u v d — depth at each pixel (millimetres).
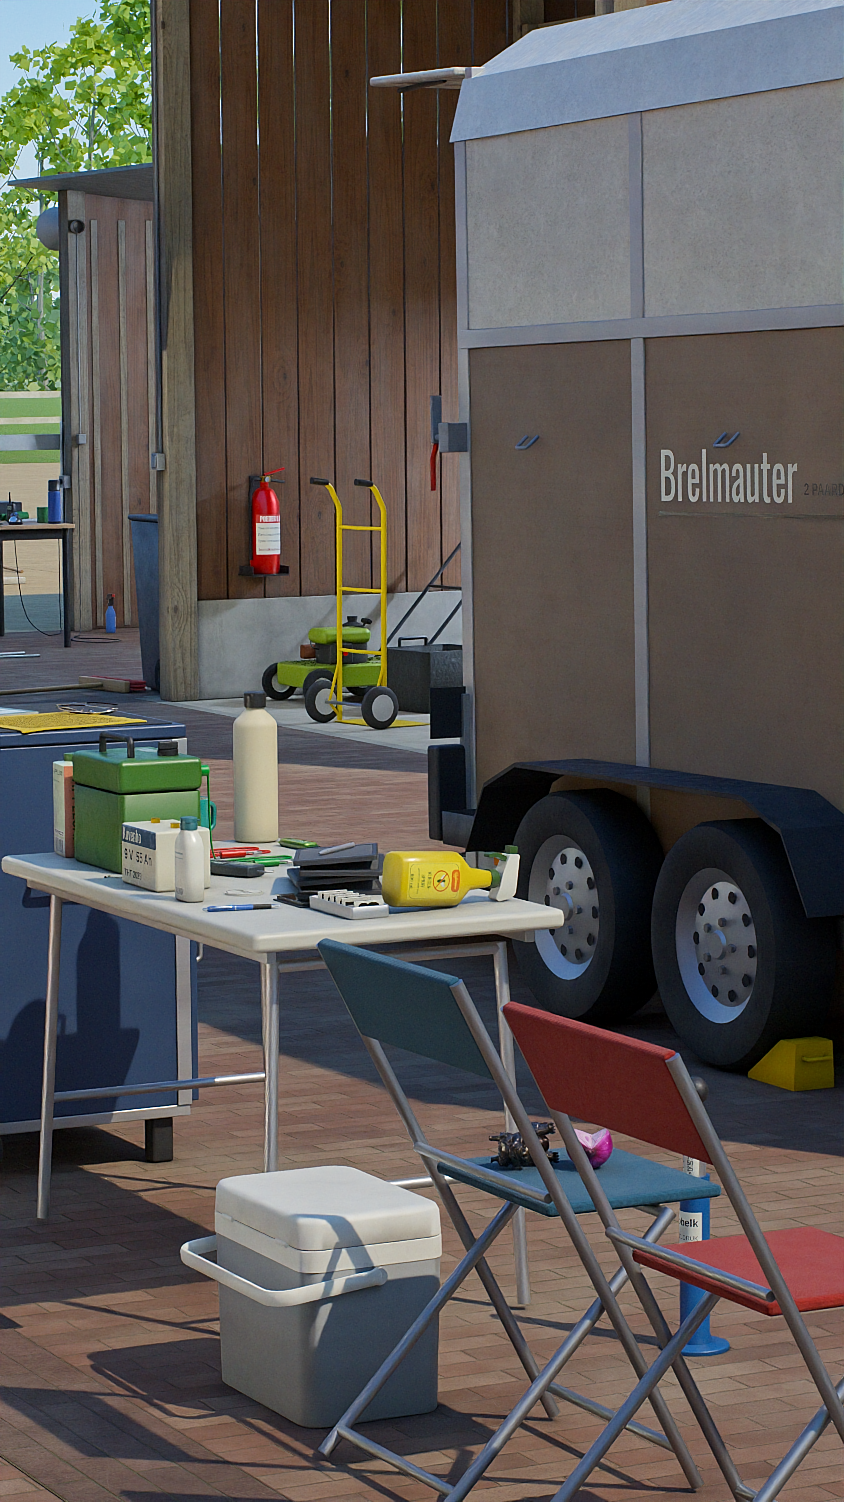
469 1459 5860
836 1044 9392
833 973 8855
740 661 9195
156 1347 6543
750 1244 4910
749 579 9139
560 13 19838
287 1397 6081
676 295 9370
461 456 10415
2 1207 7642
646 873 9477
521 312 10080
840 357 8738
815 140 8783
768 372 9015
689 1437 5970
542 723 10097
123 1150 8189
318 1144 8236
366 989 5717
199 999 10132
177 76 18825
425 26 19491
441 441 10388
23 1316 6764
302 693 19462
